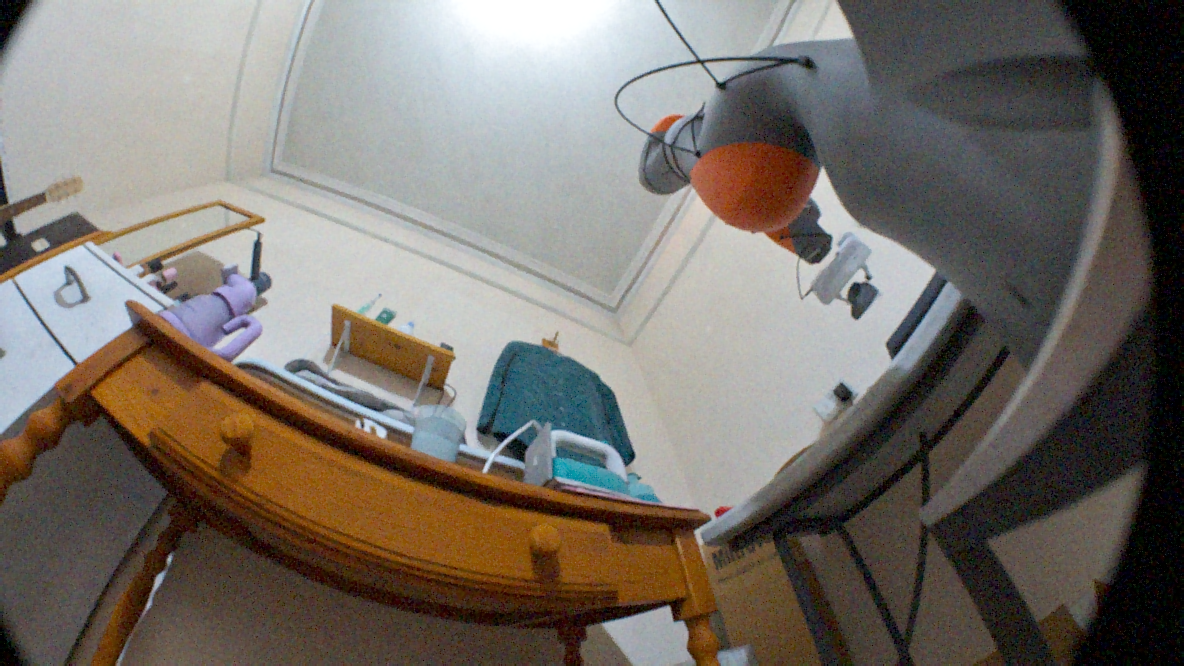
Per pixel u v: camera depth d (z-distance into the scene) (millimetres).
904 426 254
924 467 235
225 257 819
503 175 1868
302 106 1412
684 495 1060
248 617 231
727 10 1116
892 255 547
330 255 1242
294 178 1706
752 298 1150
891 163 86
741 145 239
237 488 153
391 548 195
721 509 421
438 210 1981
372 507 215
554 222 2061
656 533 354
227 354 253
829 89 110
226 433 158
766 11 1054
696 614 252
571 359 1380
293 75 1246
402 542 204
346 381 779
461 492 280
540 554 233
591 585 244
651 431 1343
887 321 543
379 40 1250
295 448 212
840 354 684
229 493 148
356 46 1243
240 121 1111
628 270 2259
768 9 1040
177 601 157
